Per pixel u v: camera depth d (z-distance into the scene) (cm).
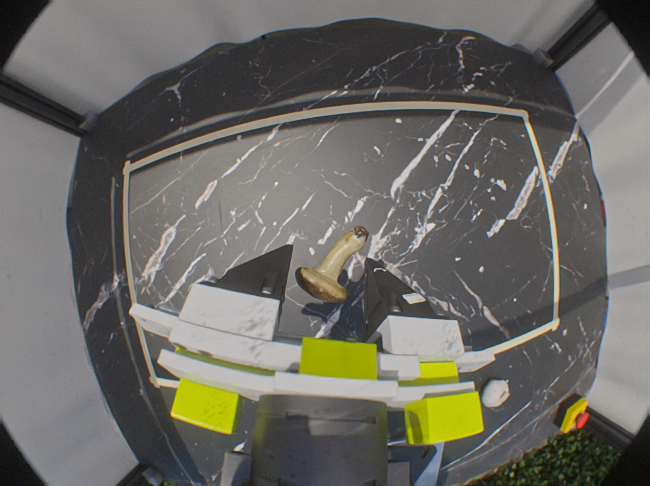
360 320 30.9
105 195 33.9
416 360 9.2
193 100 33.2
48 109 20.7
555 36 20.9
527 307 29.4
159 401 32.4
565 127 29.2
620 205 22.9
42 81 15.1
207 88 33.1
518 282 29.6
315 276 14.8
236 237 32.1
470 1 22.3
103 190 34.0
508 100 30.2
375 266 15.7
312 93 32.0
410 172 31.0
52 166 28.3
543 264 29.3
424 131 31.0
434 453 27.2
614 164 21.6
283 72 32.4
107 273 33.5
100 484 17.1
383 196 31.1
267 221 31.9
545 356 28.7
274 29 32.3
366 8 29.4
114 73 27.4
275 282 12.1
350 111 31.6
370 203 31.2
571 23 14.2
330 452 5.6
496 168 30.2
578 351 27.9
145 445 32.6
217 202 32.4
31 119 18.2
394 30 31.6
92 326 33.7
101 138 34.6
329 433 6.1
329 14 29.8
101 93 29.8
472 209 30.4
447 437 6.5
